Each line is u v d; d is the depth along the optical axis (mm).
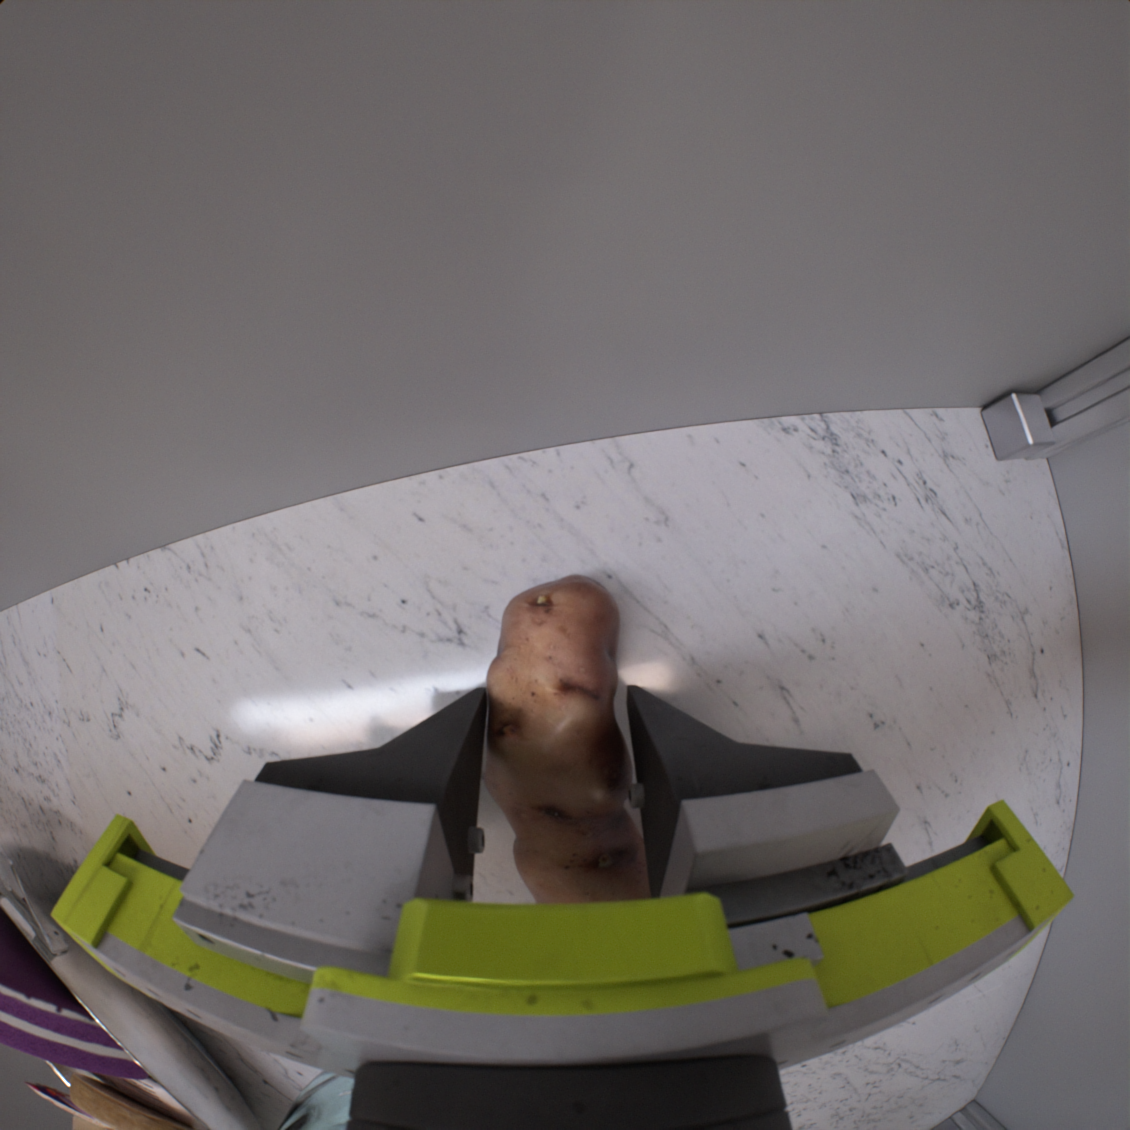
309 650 152
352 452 131
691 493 163
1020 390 151
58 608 149
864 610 160
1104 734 137
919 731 154
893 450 168
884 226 64
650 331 101
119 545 137
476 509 160
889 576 161
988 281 75
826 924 55
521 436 149
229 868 52
